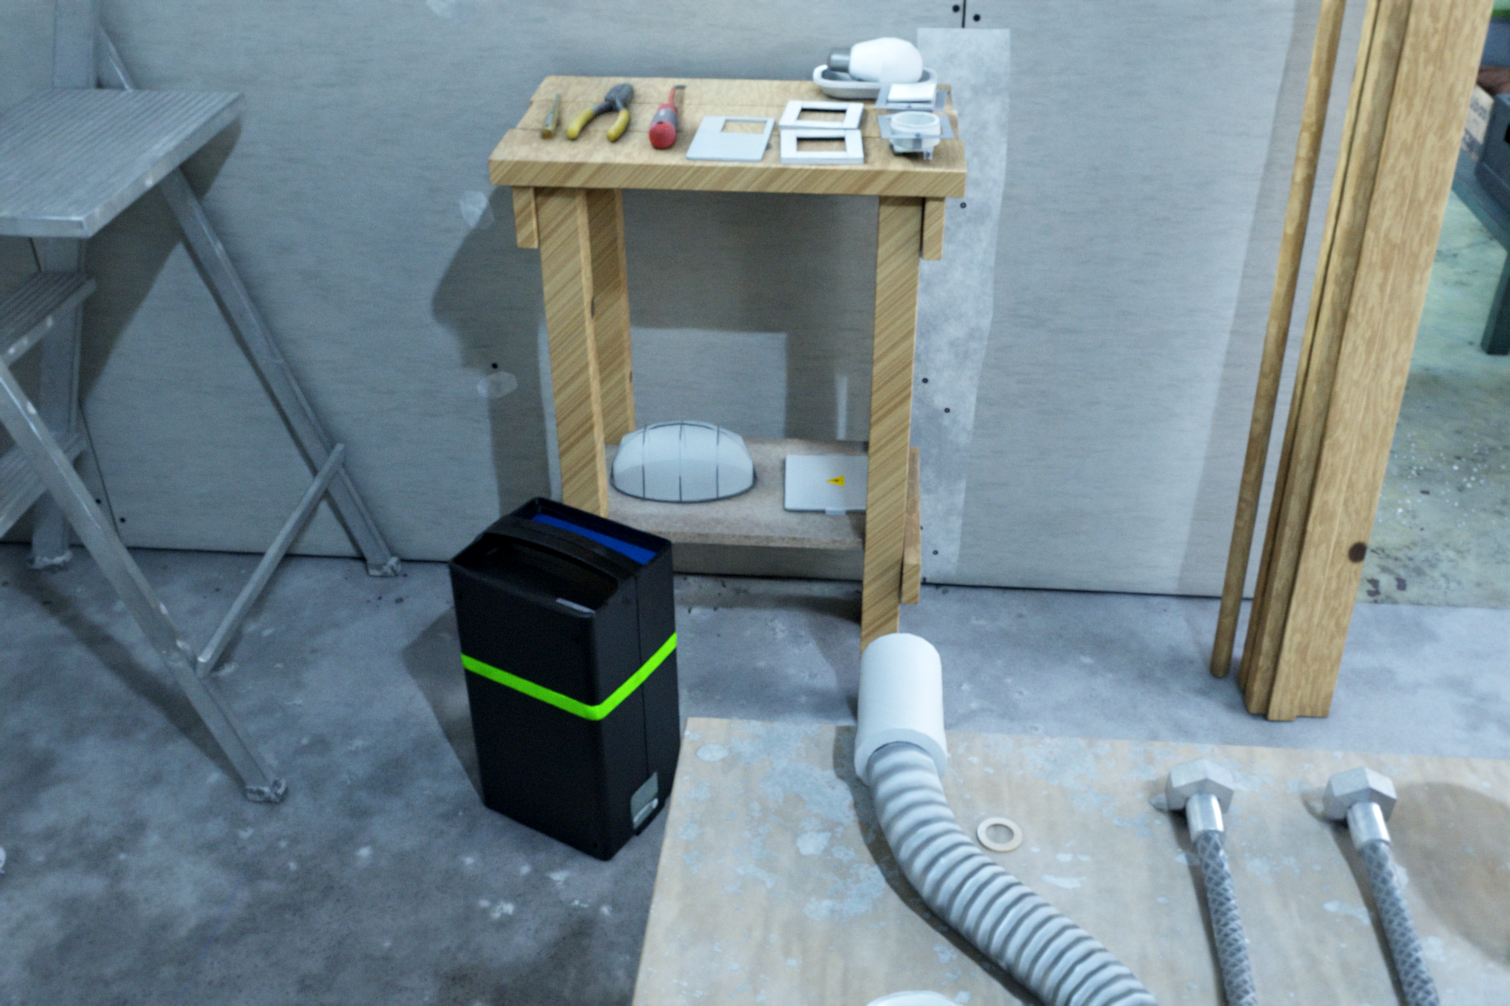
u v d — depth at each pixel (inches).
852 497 69.26
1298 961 23.02
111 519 84.16
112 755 70.56
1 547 85.74
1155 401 74.40
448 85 68.48
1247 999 21.86
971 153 68.15
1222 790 25.08
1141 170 67.93
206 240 72.51
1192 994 22.49
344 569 83.72
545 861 64.64
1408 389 101.76
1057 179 68.50
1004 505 78.55
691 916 23.84
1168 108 66.26
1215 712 72.95
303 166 71.30
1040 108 66.75
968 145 67.95
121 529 84.50
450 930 61.36
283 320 76.06
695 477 68.86
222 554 85.05
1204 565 79.58
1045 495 77.99
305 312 75.69
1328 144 66.55
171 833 66.16
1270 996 22.46
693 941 23.40
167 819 66.91
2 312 69.14
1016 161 68.19
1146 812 25.80
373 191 71.71
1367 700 73.69
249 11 67.36
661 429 69.51
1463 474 92.14
